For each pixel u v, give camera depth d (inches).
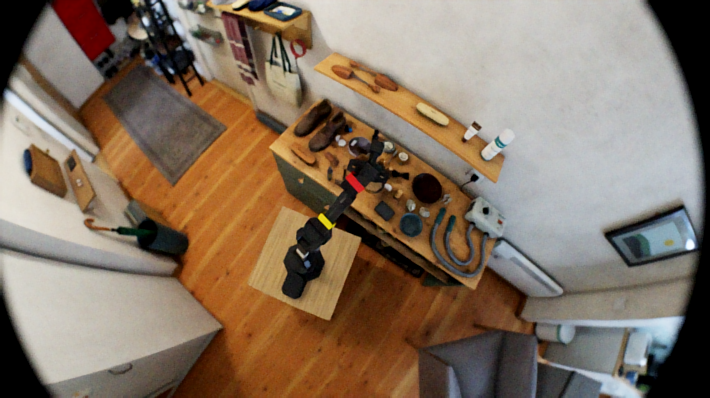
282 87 56.19
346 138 53.05
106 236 38.23
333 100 55.96
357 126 54.52
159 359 34.37
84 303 22.54
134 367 26.17
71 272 24.16
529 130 30.05
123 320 28.63
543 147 30.22
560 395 37.65
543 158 31.61
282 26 33.87
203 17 57.65
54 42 46.43
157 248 54.15
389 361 61.94
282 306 65.34
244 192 76.52
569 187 31.18
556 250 44.33
